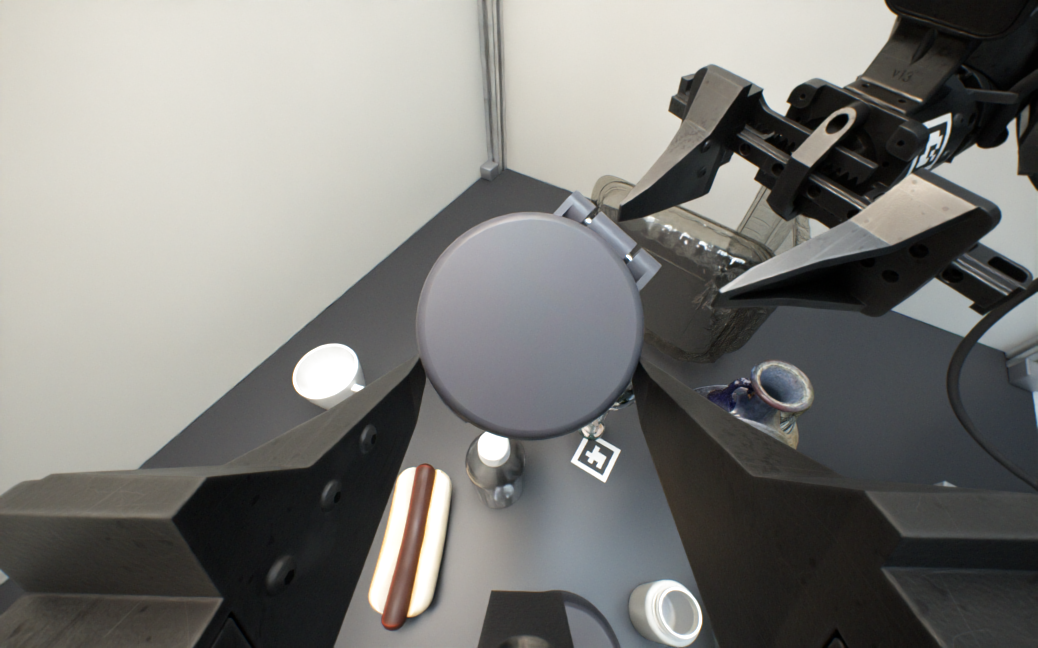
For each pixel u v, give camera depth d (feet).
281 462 0.240
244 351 1.755
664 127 2.023
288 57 1.386
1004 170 1.466
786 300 0.545
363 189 1.921
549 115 2.332
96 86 1.032
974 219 0.428
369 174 1.912
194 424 1.686
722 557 0.263
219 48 1.213
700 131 0.613
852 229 0.483
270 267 1.683
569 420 0.323
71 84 0.994
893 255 0.513
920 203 0.448
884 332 1.953
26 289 1.087
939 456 1.594
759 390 1.158
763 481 0.219
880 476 1.549
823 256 0.477
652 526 1.448
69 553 0.166
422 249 2.314
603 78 2.021
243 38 1.253
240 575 0.190
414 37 1.787
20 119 0.951
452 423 1.684
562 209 0.345
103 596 0.181
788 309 2.040
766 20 1.538
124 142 1.124
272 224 1.606
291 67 1.408
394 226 2.220
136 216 1.221
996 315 0.821
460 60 2.090
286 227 1.664
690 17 1.659
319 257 1.877
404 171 2.099
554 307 0.327
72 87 0.998
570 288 0.327
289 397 1.759
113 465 1.492
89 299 1.213
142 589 0.178
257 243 1.588
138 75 1.089
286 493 0.218
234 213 1.462
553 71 2.137
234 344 1.699
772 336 1.942
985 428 1.662
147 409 1.507
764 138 0.642
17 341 1.118
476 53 2.168
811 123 0.613
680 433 0.308
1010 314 1.765
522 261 0.328
